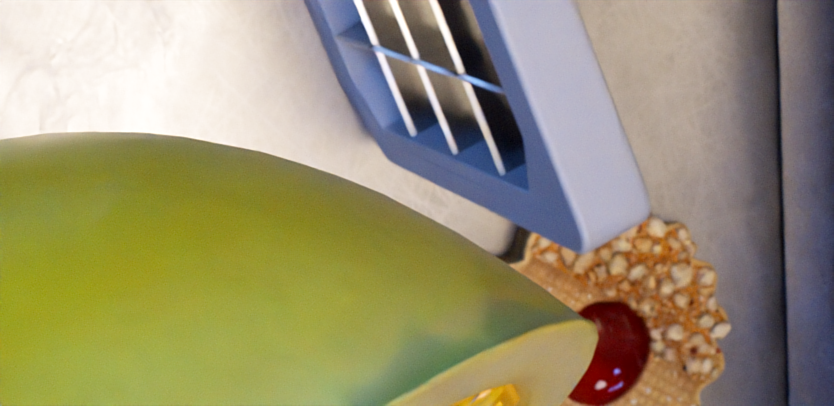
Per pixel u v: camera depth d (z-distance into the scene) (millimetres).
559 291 376
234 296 84
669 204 390
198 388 79
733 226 396
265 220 91
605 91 271
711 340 388
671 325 383
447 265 93
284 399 79
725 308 399
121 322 83
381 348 83
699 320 384
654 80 384
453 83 316
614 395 382
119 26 350
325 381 81
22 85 346
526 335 90
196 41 354
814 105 379
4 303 84
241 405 79
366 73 354
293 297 85
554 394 115
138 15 350
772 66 392
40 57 346
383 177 370
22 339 82
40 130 349
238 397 79
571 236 278
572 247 280
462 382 87
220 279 86
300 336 83
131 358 81
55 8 345
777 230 399
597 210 273
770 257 400
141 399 79
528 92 267
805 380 397
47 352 81
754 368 403
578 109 270
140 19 351
